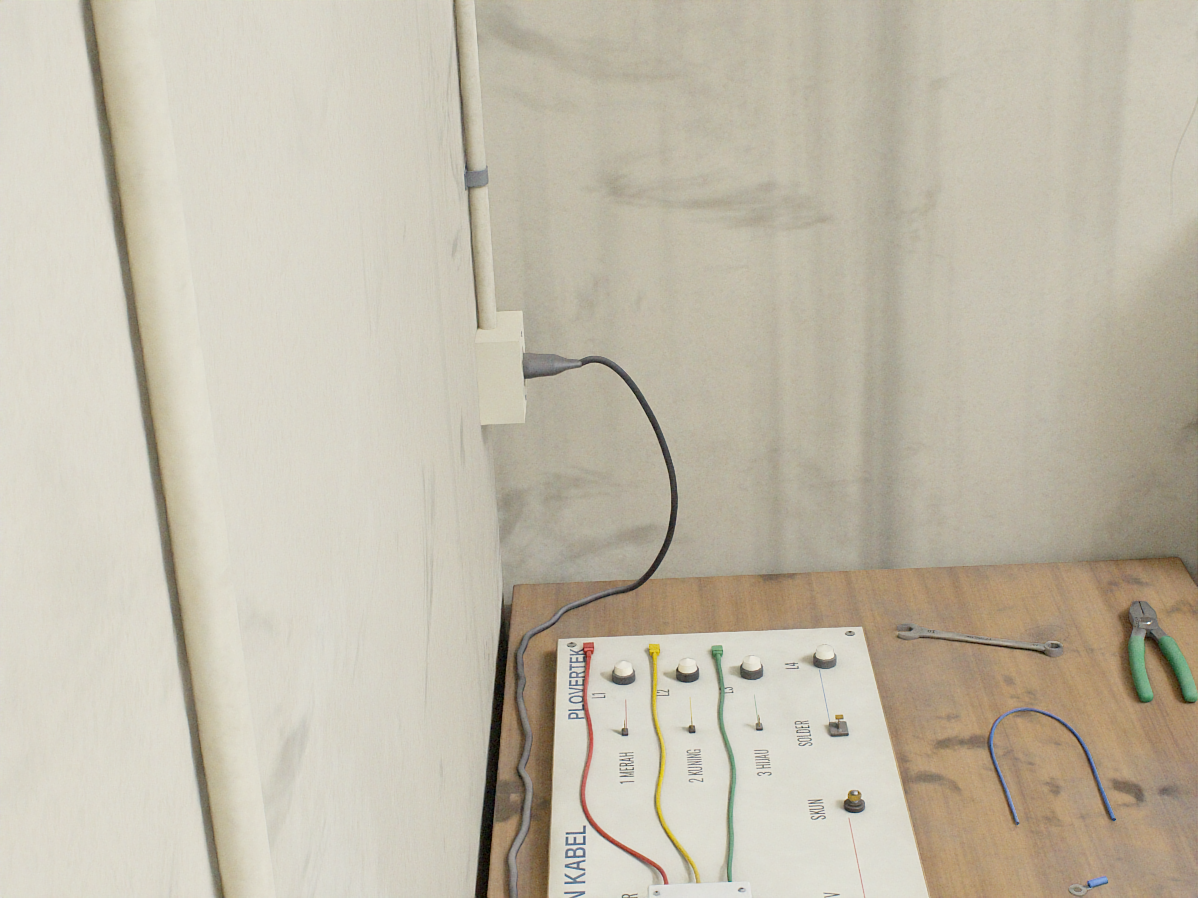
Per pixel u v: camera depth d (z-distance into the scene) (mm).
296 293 891
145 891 583
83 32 555
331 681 944
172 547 623
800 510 2101
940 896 1589
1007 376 2040
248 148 792
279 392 838
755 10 1889
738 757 1752
